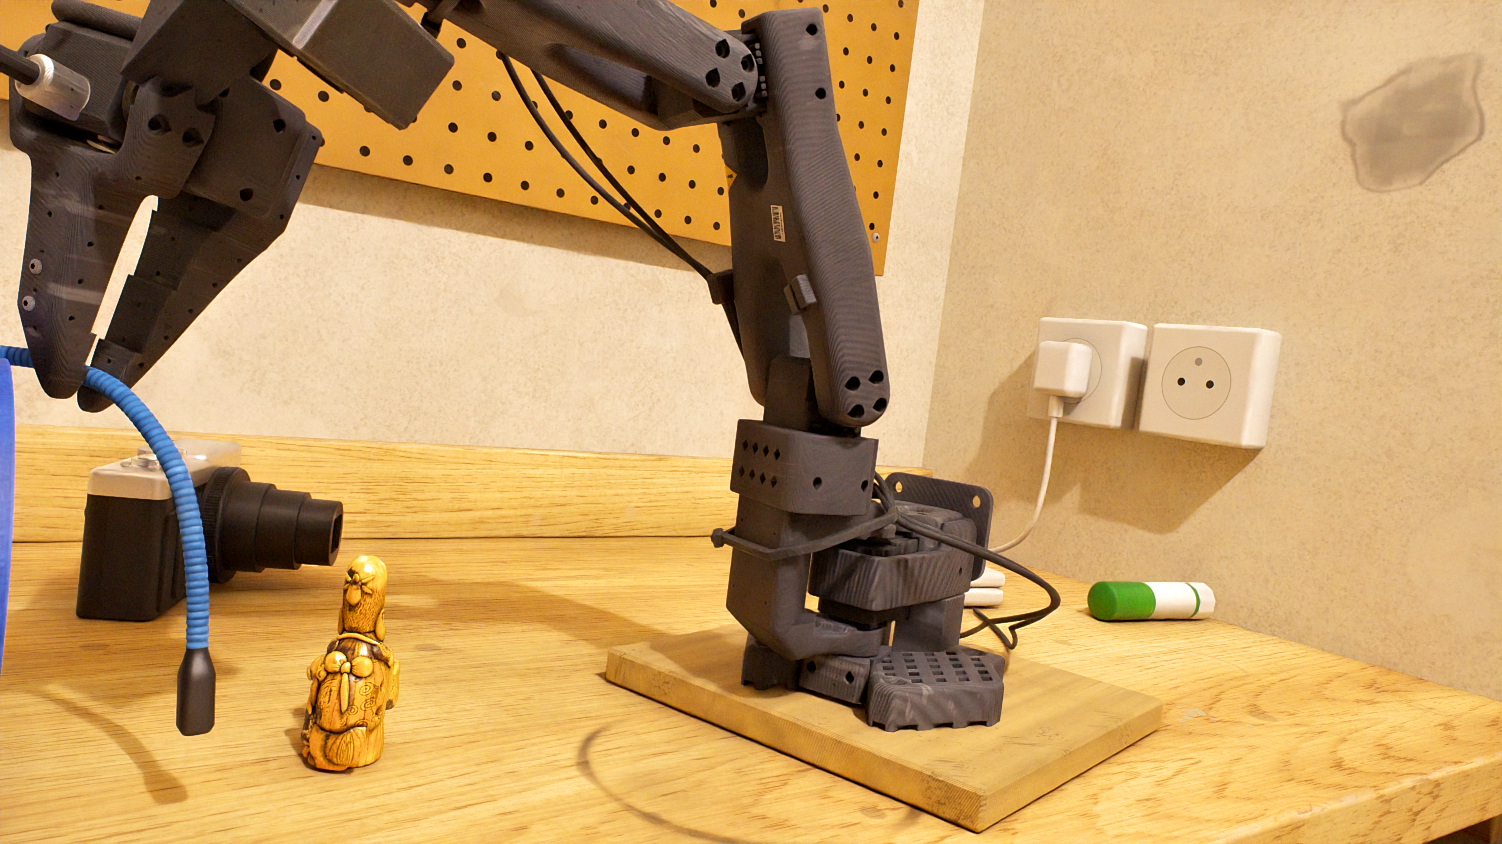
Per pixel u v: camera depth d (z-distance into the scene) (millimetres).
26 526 566
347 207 658
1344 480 696
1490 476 634
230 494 513
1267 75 753
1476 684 633
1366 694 595
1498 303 636
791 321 417
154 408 610
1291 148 737
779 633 386
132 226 593
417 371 696
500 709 404
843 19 840
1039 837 349
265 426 645
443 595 559
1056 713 436
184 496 287
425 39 259
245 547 510
